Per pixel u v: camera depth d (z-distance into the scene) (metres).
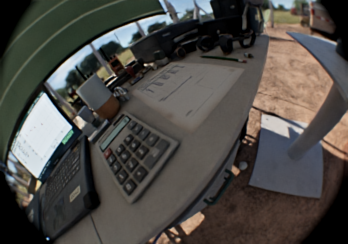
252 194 0.482
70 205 0.099
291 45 1.418
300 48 1.220
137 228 0.082
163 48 0.432
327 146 0.308
